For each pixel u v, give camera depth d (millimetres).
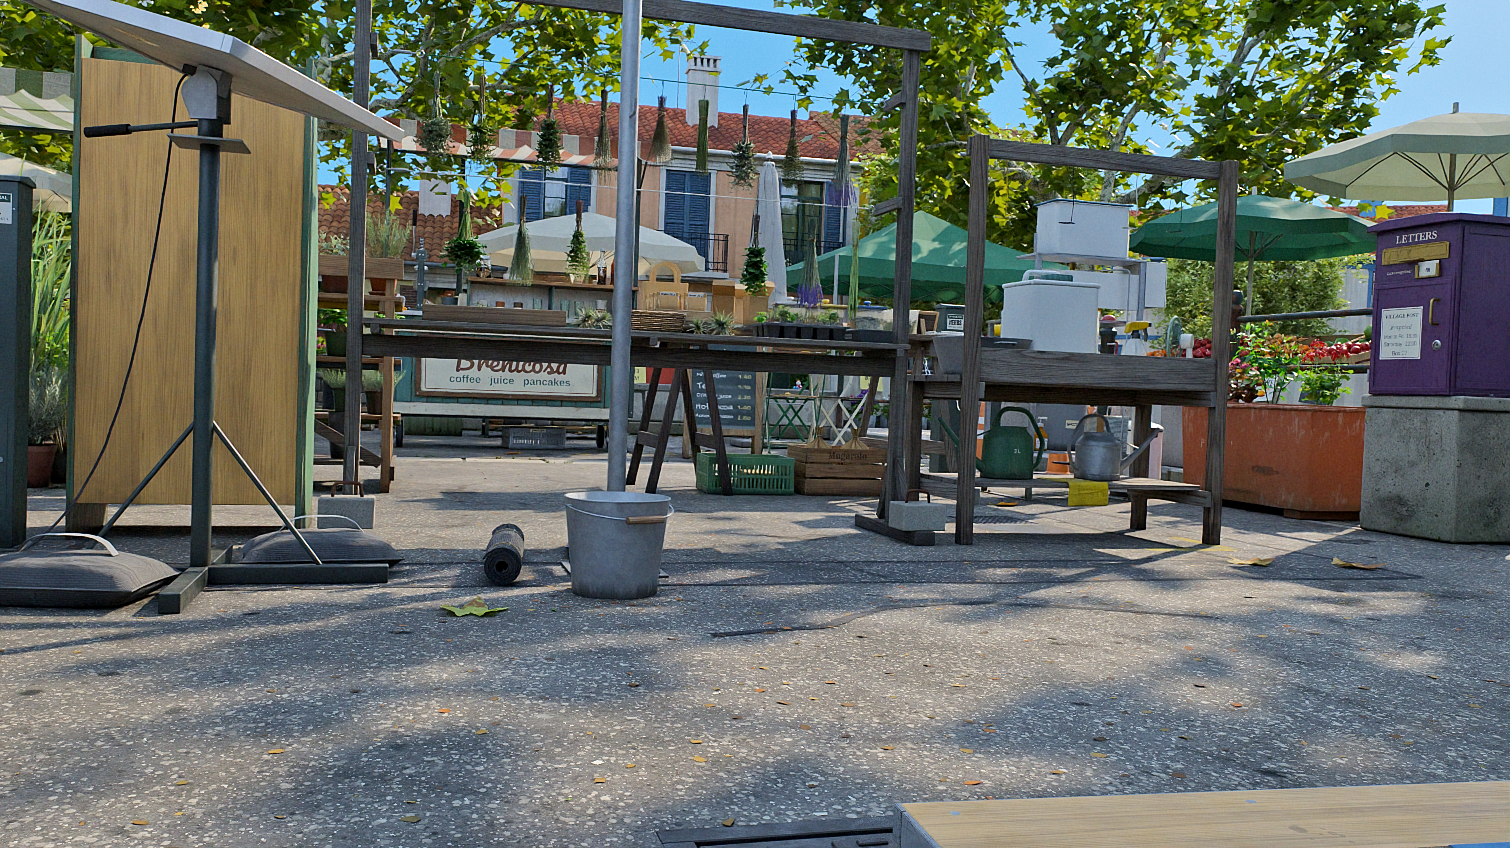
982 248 3872
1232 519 5133
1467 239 4472
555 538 3678
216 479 3366
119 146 3266
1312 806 991
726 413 8139
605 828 1291
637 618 2462
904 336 4055
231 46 2222
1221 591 3113
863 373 4031
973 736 1694
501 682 1898
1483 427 4498
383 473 4906
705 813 1347
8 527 3049
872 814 1364
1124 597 2959
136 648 2036
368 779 1419
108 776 1396
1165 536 4370
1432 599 3111
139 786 1367
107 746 1506
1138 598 2951
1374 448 4847
